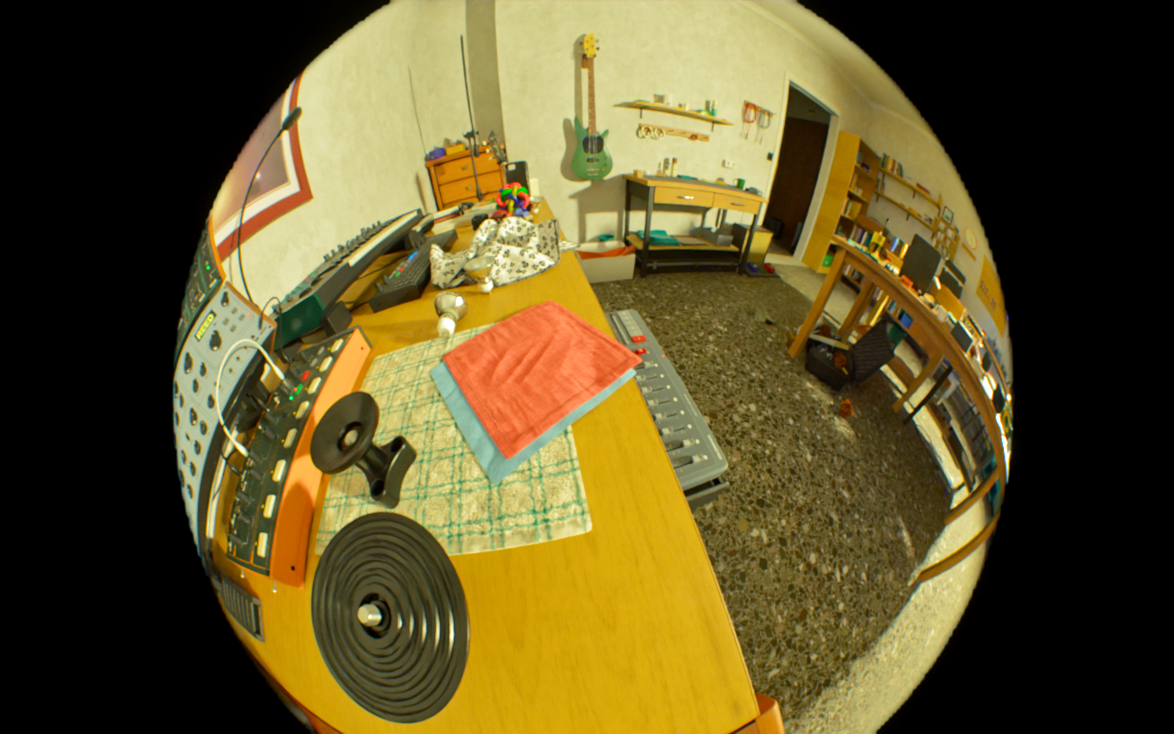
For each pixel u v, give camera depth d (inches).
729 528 31.94
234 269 6.13
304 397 7.23
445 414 8.43
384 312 14.13
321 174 14.91
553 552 5.90
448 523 6.08
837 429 41.02
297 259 14.83
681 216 83.40
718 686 3.59
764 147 63.17
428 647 2.60
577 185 69.12
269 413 6.01
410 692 2.01
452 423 8.19
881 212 63.58
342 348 9.21
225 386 4.00
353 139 18.62
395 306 14.47
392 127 28.30
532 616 4.90
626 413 8.59
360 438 4.91
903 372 39.92
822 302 42.20
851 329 54.35
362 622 2.31
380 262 22.67
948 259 30.35
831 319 69.32
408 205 41.31
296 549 4.30
